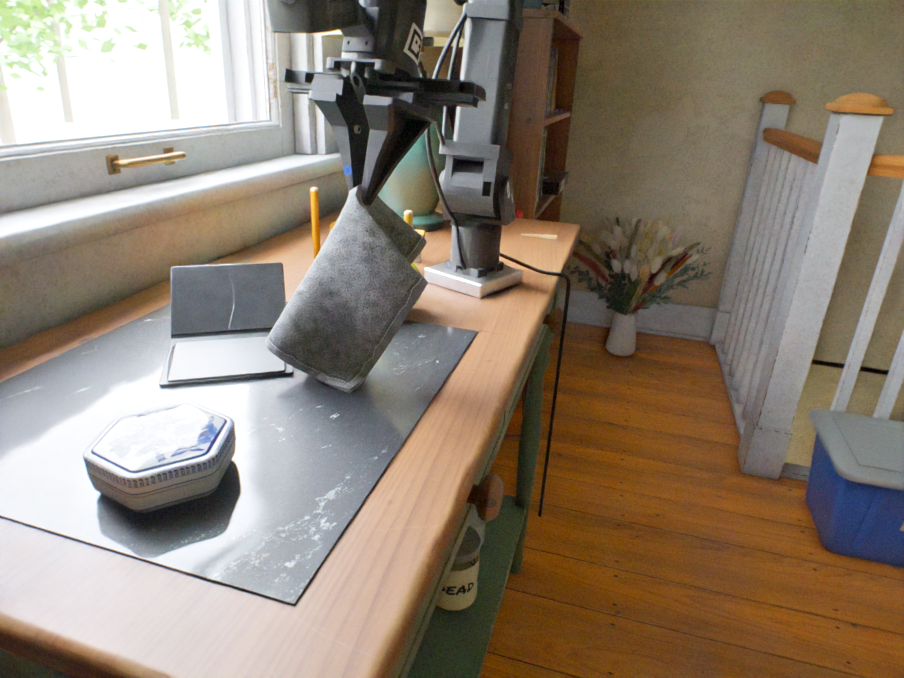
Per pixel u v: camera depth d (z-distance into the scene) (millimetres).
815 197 1499
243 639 275
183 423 378
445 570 513
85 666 264
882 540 1425
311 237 943
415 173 945
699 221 2554
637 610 1298
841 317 2529
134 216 649
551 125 2431
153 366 516
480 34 651
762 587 1372
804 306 1570
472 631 1006
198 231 794
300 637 277
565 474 1742
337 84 444
